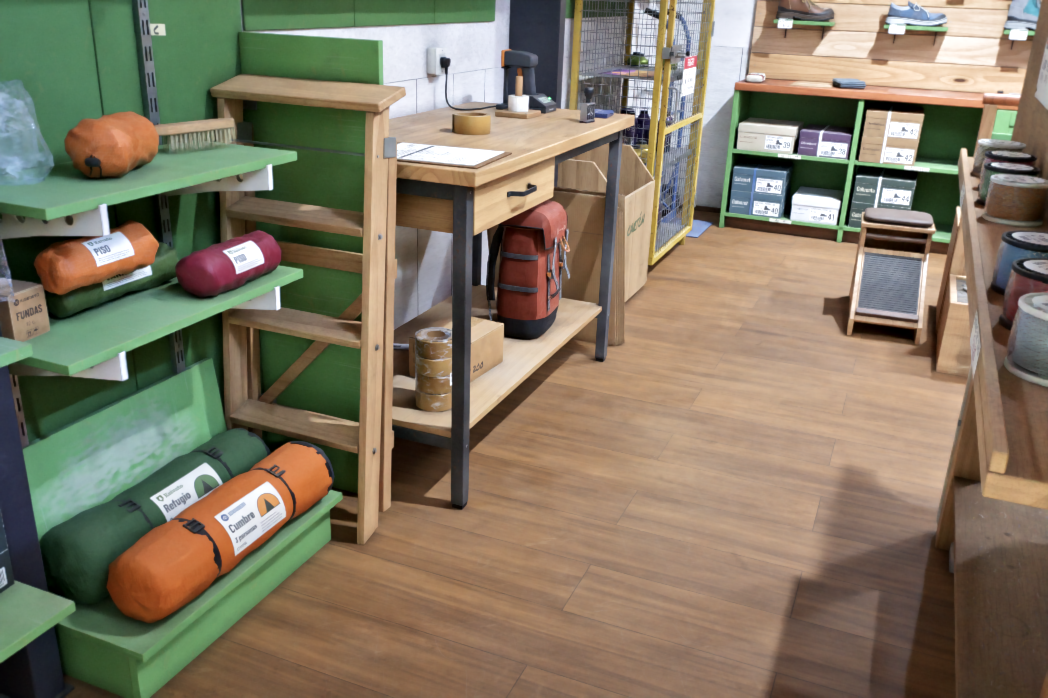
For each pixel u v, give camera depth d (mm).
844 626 1974
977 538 1942
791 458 2685
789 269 4551
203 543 1747
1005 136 3396
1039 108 1605
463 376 2223
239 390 2272
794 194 5172
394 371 2647
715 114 5505
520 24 3432
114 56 1803
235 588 1894
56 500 1813
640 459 2647
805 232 5179
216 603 1844
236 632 1887
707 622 1970
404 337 2904
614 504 2410
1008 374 738
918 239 3768
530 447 2692
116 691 1709
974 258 1013
